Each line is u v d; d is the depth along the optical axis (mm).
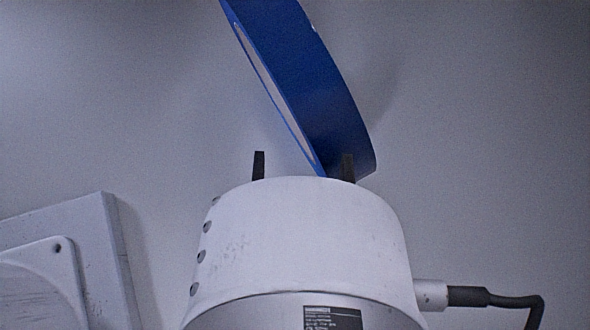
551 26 305
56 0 346
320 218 158
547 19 307
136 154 317
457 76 305
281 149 308
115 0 341
